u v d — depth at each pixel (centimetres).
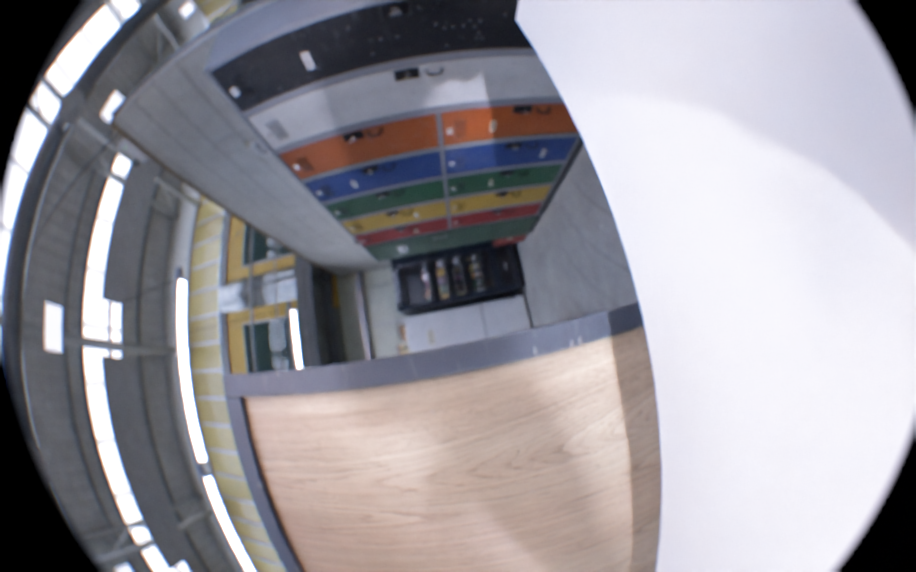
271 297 456.1
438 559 31.0
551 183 211.5
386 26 71.7
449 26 77.1
